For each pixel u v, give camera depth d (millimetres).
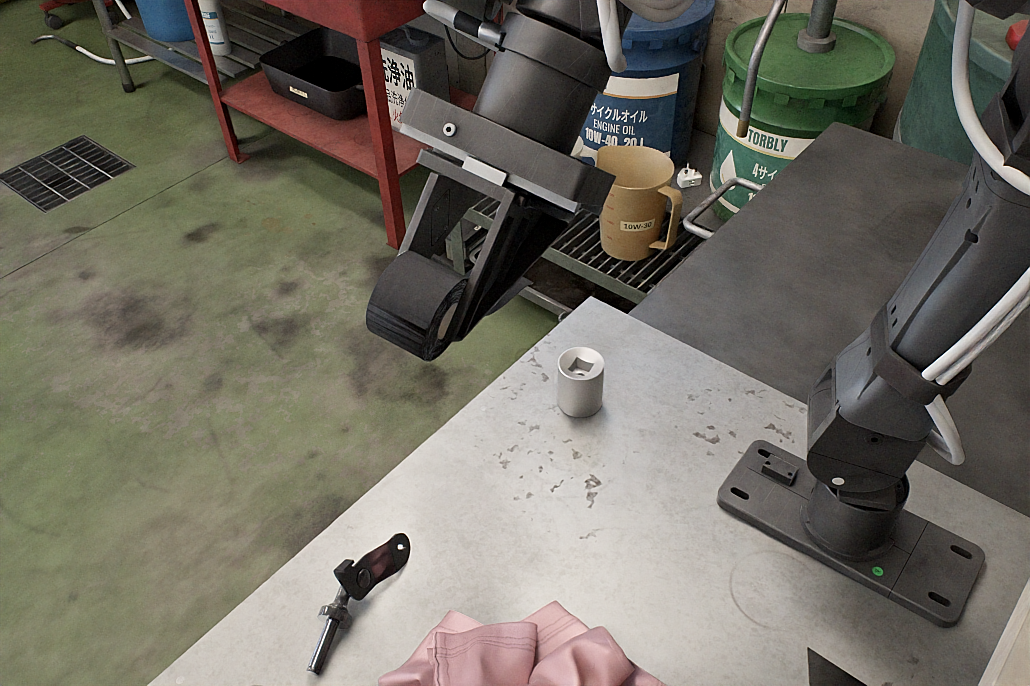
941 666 607
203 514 1741
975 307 486
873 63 1630
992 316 467
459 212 487
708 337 905
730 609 642
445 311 432
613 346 837
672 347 834
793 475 701
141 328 2130
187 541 1697
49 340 2109
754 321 920
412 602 653
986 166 447
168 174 2603
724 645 622
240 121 2808
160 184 2567
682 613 641
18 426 1918
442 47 2174
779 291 952
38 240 2392
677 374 809
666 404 784
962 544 663
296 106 2444
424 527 699
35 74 3073
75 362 2054
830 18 1634
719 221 1875
